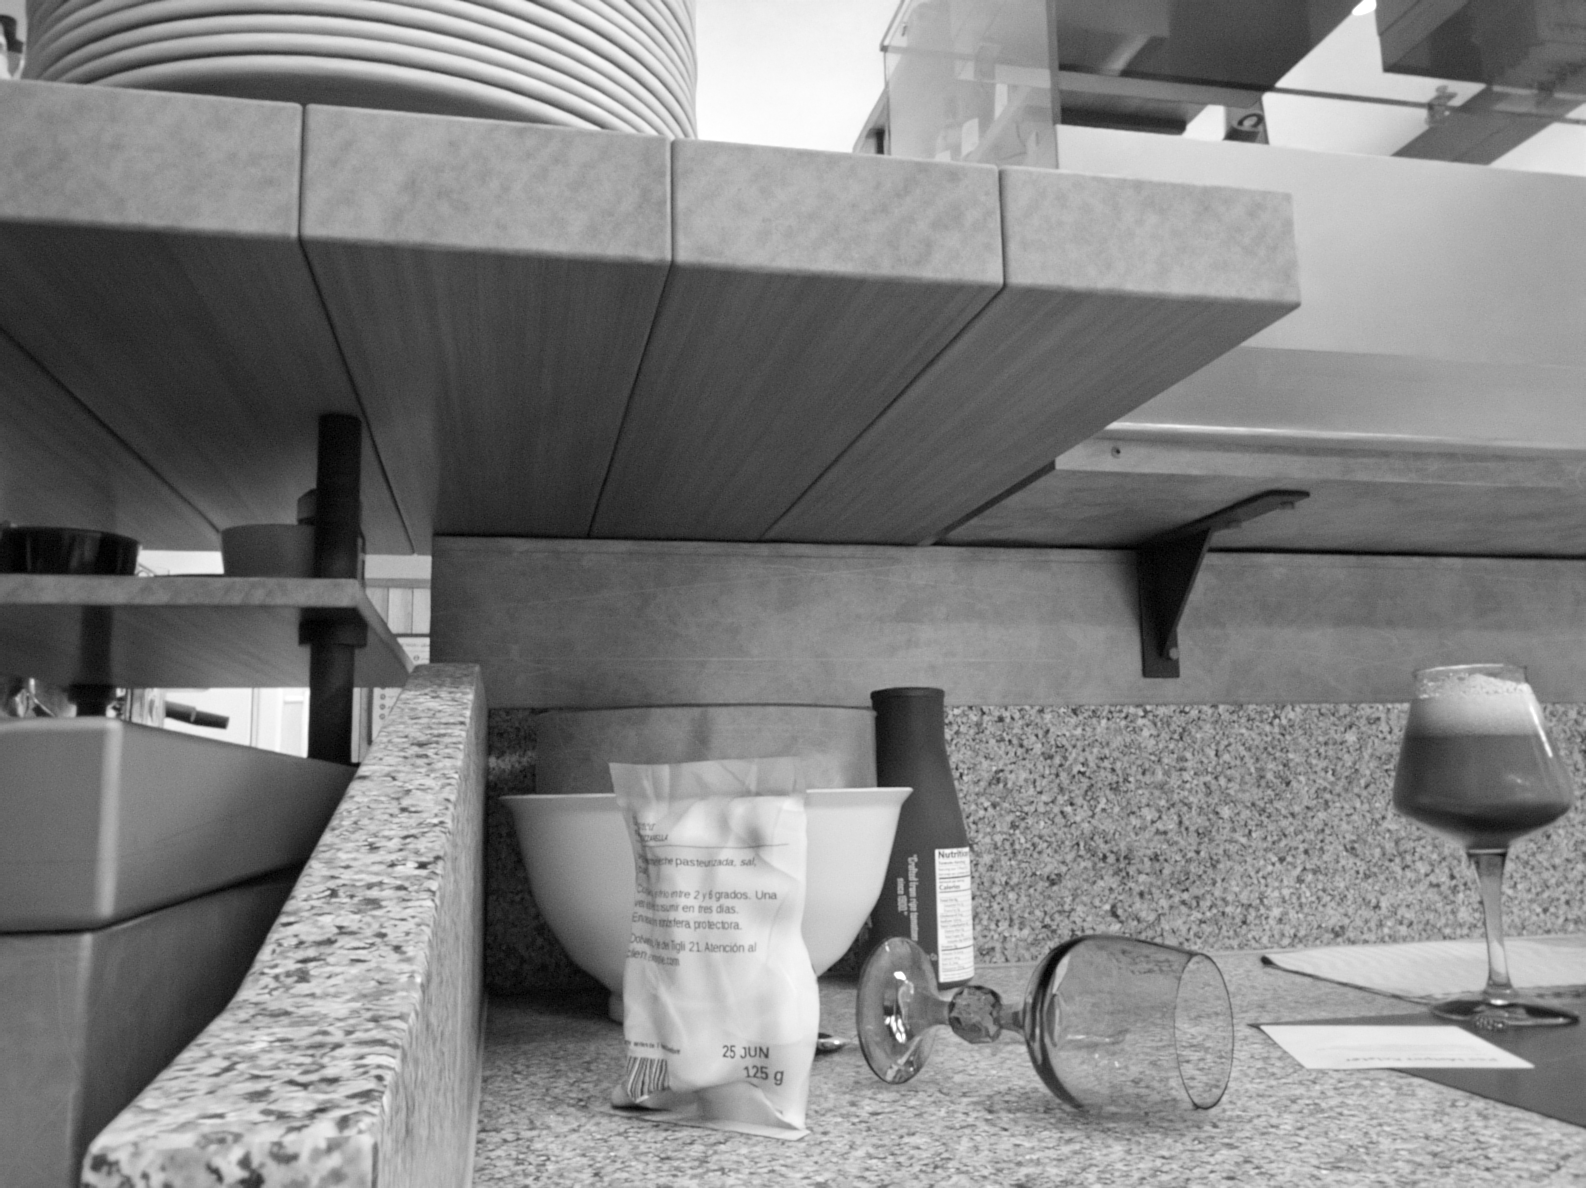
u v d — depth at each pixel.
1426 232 0.895
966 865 0.916
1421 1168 0.458
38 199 0.455
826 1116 0.549
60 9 0.525
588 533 1.017
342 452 0.679
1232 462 0.881
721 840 0.552
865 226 0.521
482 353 0.596
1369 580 1.166
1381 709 1.103
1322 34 1.255
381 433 0.723
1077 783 1.035
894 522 0.991
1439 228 0.898
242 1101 0.151
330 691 0.659
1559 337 0.906
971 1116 0.544
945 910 0.894
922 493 0.896
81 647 0.753
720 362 0.615
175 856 0.256
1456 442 0.896
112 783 0.218
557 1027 0.775
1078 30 1.240
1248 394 0.861
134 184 0.463
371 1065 0.167
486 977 0.919
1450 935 1.085
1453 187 0.906
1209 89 1.350
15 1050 0.212
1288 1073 0.612
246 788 0.325
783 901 0.540
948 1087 0.598
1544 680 1.189
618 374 0.630
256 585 0.612
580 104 0.539
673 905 0.552
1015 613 1.089
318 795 0.450
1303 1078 0.602
